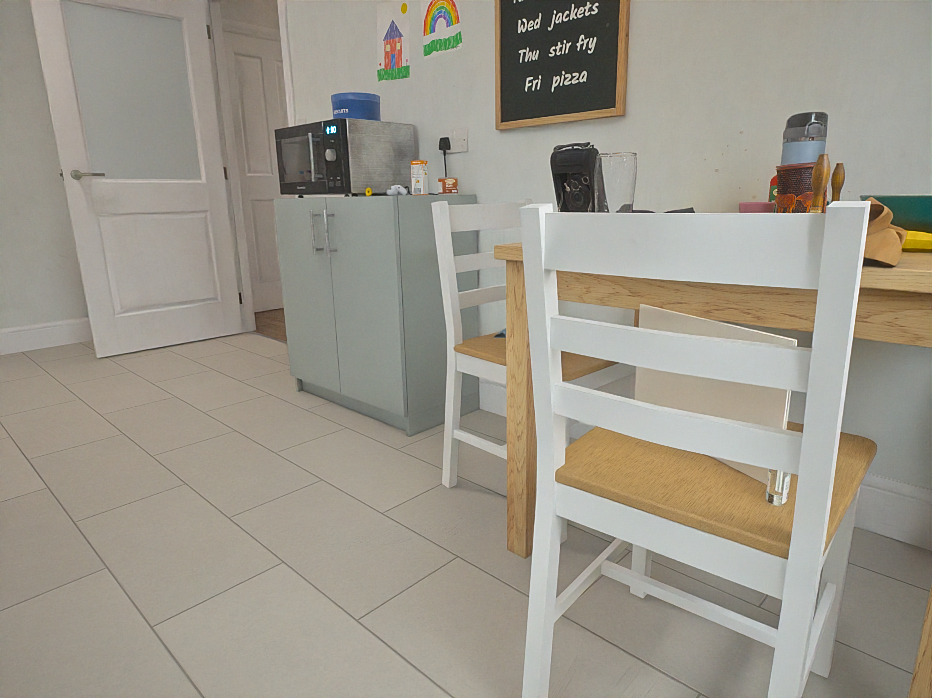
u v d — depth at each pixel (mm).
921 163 1296
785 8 1416
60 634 1191
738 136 1544
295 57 2855
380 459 1962
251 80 4225
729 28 1509
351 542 1491
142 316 3403
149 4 3170
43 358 3325
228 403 2531
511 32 1949
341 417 2345
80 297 3668
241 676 1078
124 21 3116
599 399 779
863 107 1349
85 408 2502
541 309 785
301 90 2874
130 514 1645
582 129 1856
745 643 1134
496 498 1695
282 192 2438
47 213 3478
